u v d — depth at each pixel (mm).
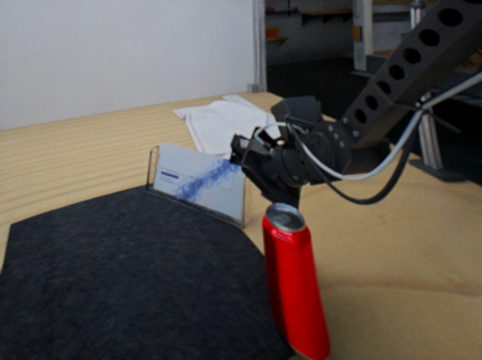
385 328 566
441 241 728
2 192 842
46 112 1261
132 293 565
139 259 619
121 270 601
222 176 745
